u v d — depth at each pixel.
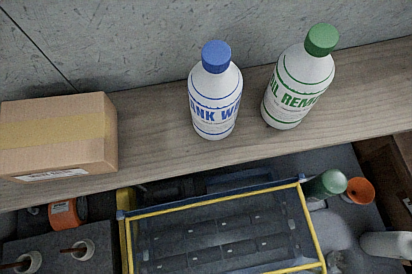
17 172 0.451
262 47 0.543
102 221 1.119
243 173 1.242
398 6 0.519
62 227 1.099
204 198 1.012
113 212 1.241
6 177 0.466
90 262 1.073
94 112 0.481
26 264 1.044
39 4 0.370
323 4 0.471
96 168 0.485
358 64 0.590
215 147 0.537
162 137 0.545
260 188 1.054
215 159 0.529
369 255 1.175
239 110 0.561
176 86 0.580
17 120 0.478
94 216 1.237
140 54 0.492
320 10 0.482
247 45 0.527
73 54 0.462
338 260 1.153
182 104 0.567
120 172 0.524
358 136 0.540
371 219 1.219
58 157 0.457
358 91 0.570
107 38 0.443
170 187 1.121
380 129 0.544
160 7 0.407
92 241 1.093
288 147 0.535
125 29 0.433
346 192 1.158
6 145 0.464
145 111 0.563
